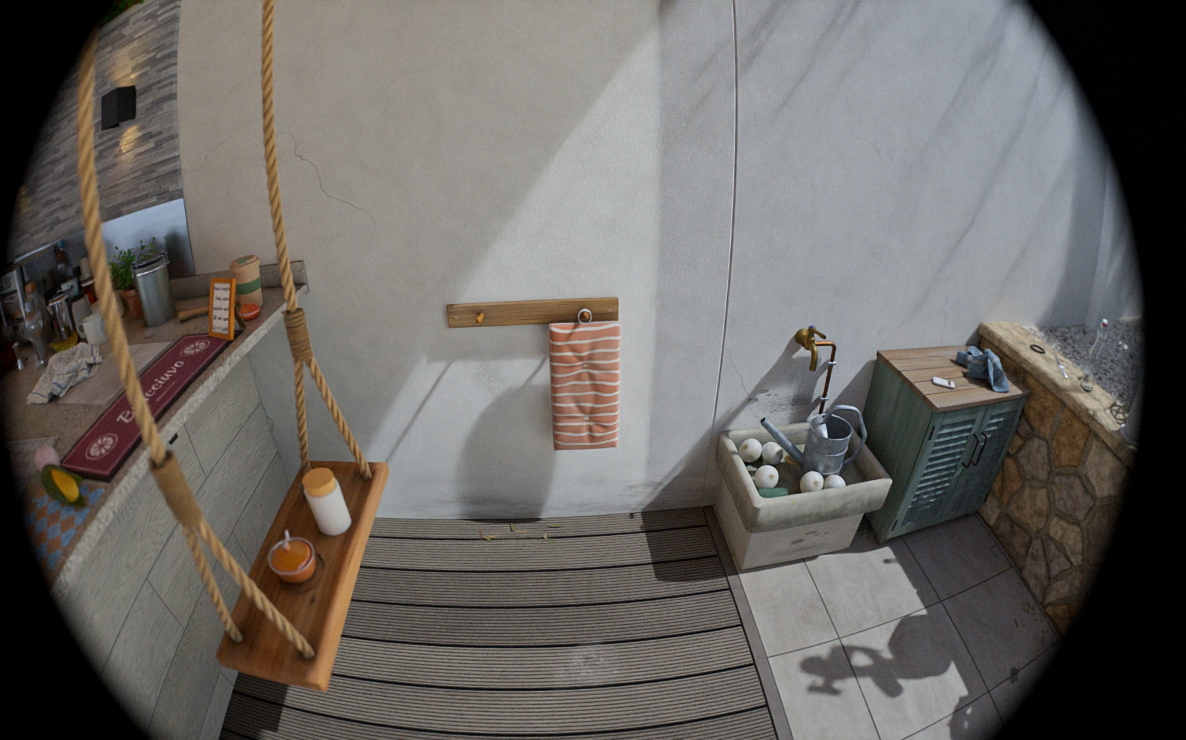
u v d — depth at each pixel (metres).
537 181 1.382
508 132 1.319
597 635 1.402
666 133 1.338
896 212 1.449
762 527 1.441
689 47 1.231
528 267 1.485
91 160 0.339
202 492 1.190
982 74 1.209
